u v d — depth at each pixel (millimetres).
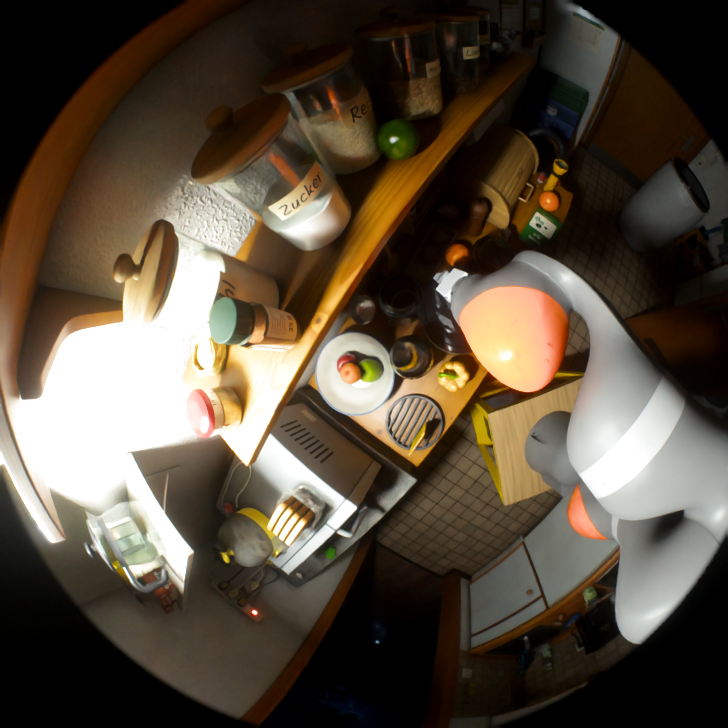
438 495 1472
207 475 525
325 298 253
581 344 1273
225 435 286
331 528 454
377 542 1554
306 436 585
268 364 268
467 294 293
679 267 889
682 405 67
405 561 1485
